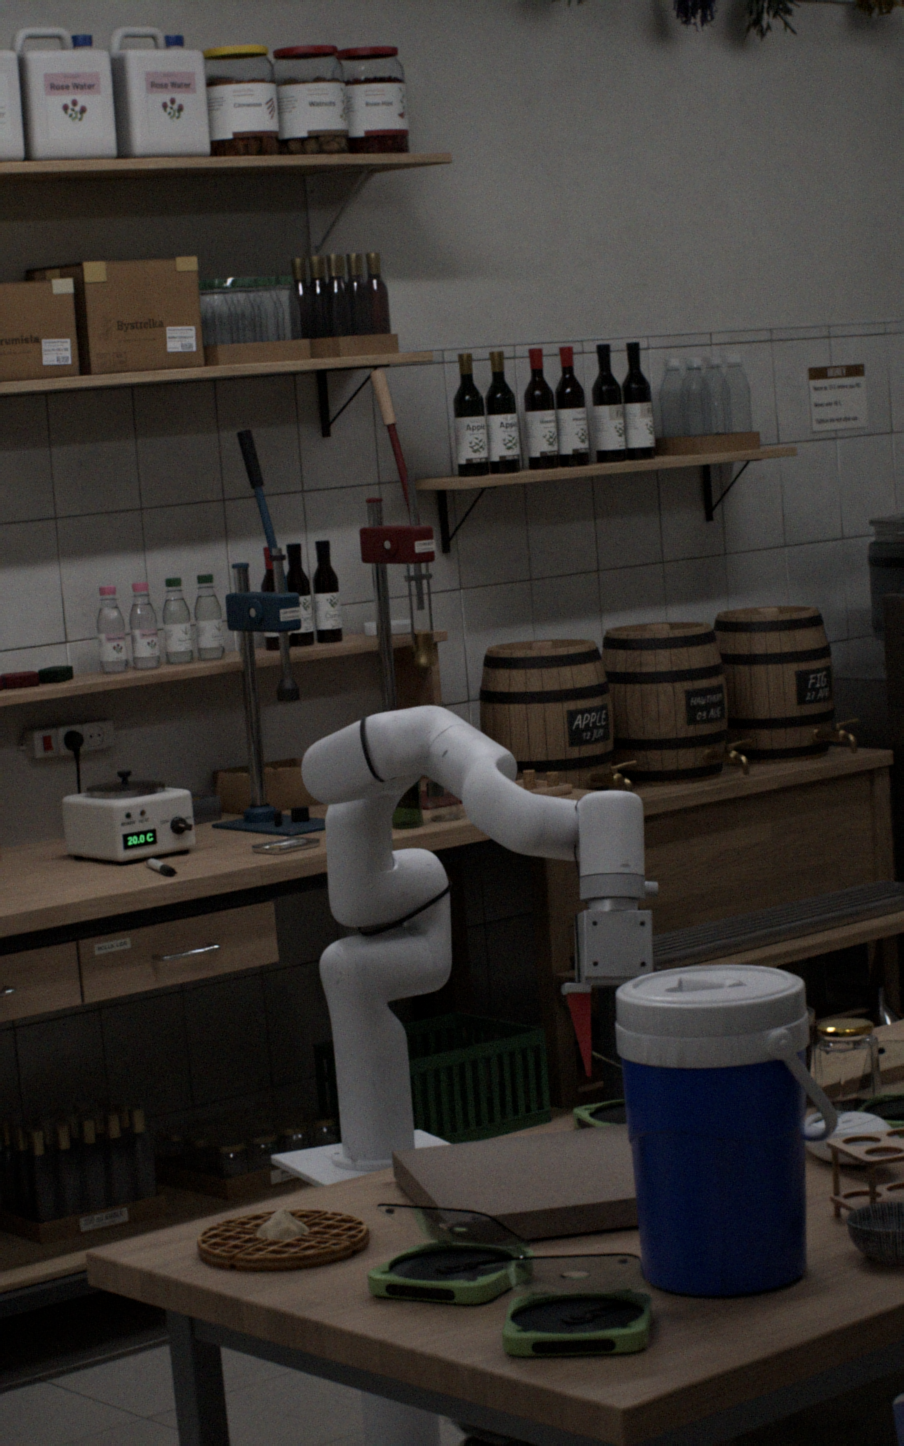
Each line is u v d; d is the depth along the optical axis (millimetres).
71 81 5840
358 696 6573
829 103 7481
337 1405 5233
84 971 5424
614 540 7085
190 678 6289
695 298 7214
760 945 6589
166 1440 5105
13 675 5919
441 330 6720
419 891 4106
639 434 6911
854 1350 2891
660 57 7104
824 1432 3599
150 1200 5758
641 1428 2712
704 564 7278
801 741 7019
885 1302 2937
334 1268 3179
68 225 6083
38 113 5803
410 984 4125
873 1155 3348
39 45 6012
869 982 7199
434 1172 3395
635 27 7048
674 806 6670
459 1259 3128
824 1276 3035
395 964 4104
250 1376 5415
